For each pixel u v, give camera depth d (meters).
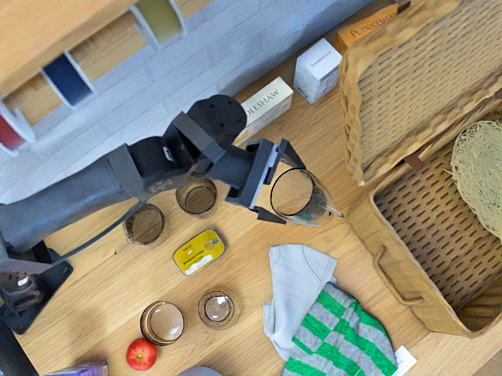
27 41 0.341
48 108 0.656
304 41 1.113
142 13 0.472
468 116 0.879
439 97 0.827
